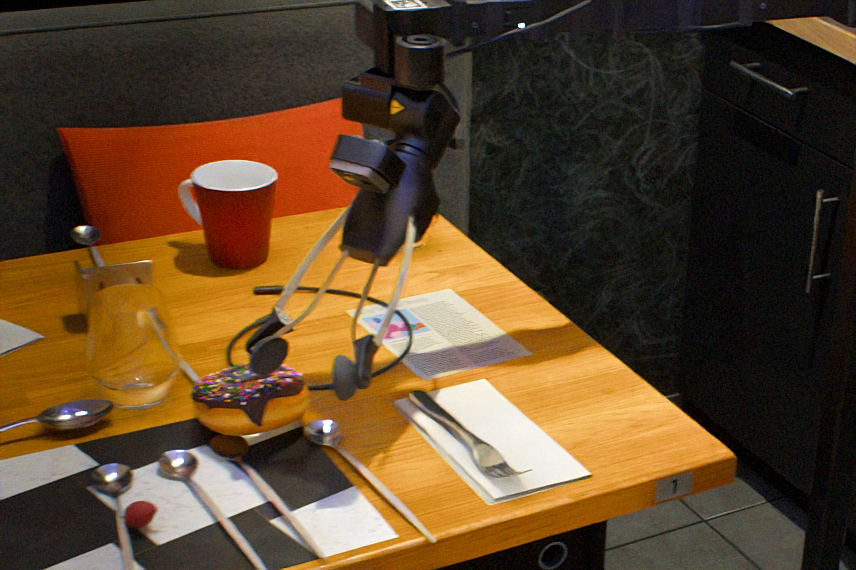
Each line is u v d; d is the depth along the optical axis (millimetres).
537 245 2767
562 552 2364
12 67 1995
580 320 2889
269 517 1408
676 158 2854
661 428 1599
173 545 1361
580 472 1508
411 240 1480
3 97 2005
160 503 1413
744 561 2746
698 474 1552
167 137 2086
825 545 2089
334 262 1871
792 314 2697
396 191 1481
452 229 1981
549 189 2731
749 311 2799
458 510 1443
